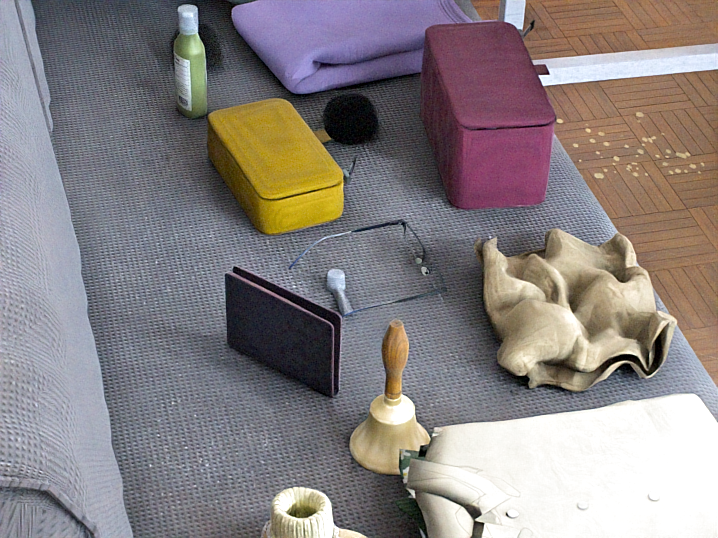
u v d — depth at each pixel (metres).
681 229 2.684
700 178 2.807
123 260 1.814
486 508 1.435
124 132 2.023
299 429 1.601
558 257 1.757
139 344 1.696
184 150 1.995
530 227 1.885
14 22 1.608
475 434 1.504
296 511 1.448
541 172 1.884
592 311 1.711
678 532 1.413
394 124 2.054
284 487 1.536
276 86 2.122
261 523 1.498
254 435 1.592
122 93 2.096
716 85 3.061
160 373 1.659
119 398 1.629
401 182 1.952
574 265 1.750
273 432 1.597
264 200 1.826
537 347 1.642
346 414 1.618
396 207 1.910
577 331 1.640
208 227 1.867
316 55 2.072
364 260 1.825
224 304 1.755
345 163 1.982
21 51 1.620
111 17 2.258
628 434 1.506
